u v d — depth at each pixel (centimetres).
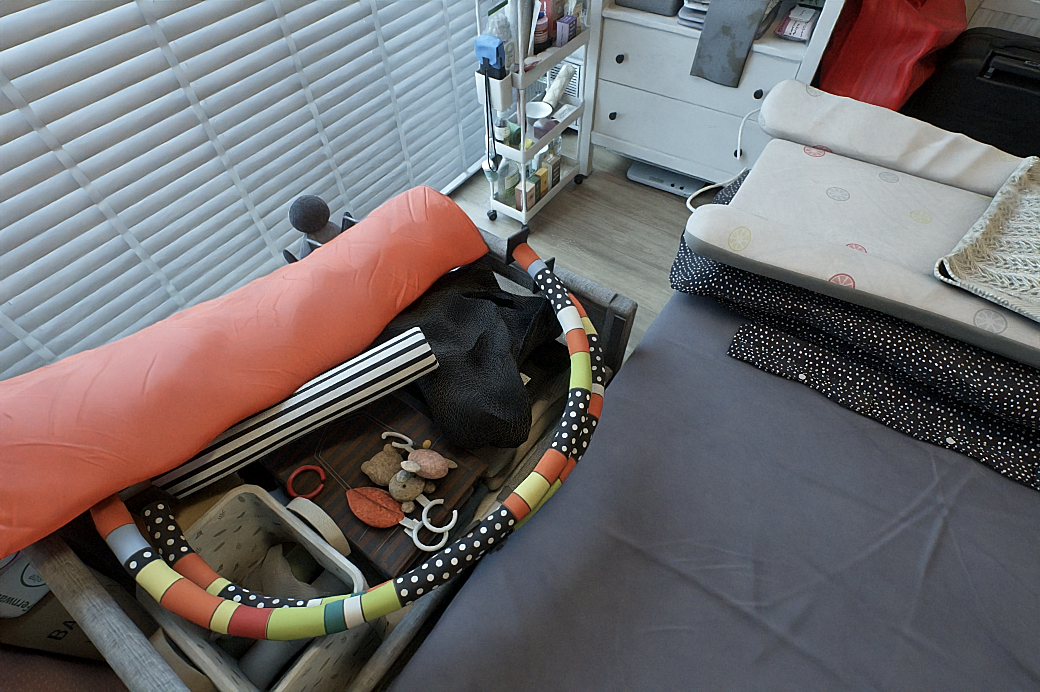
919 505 83.0
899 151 109.1
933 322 85.2
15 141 101.2
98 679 107.0
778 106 117.9
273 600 66.2
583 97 192.1
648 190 217.8
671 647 72.7
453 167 212.3
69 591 62.4
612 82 189.8
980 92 150.6
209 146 130.7
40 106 101.4
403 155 186.8
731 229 92.0
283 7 129.2
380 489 82.7
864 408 92.1
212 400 73.2
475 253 104.0
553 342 107.3
